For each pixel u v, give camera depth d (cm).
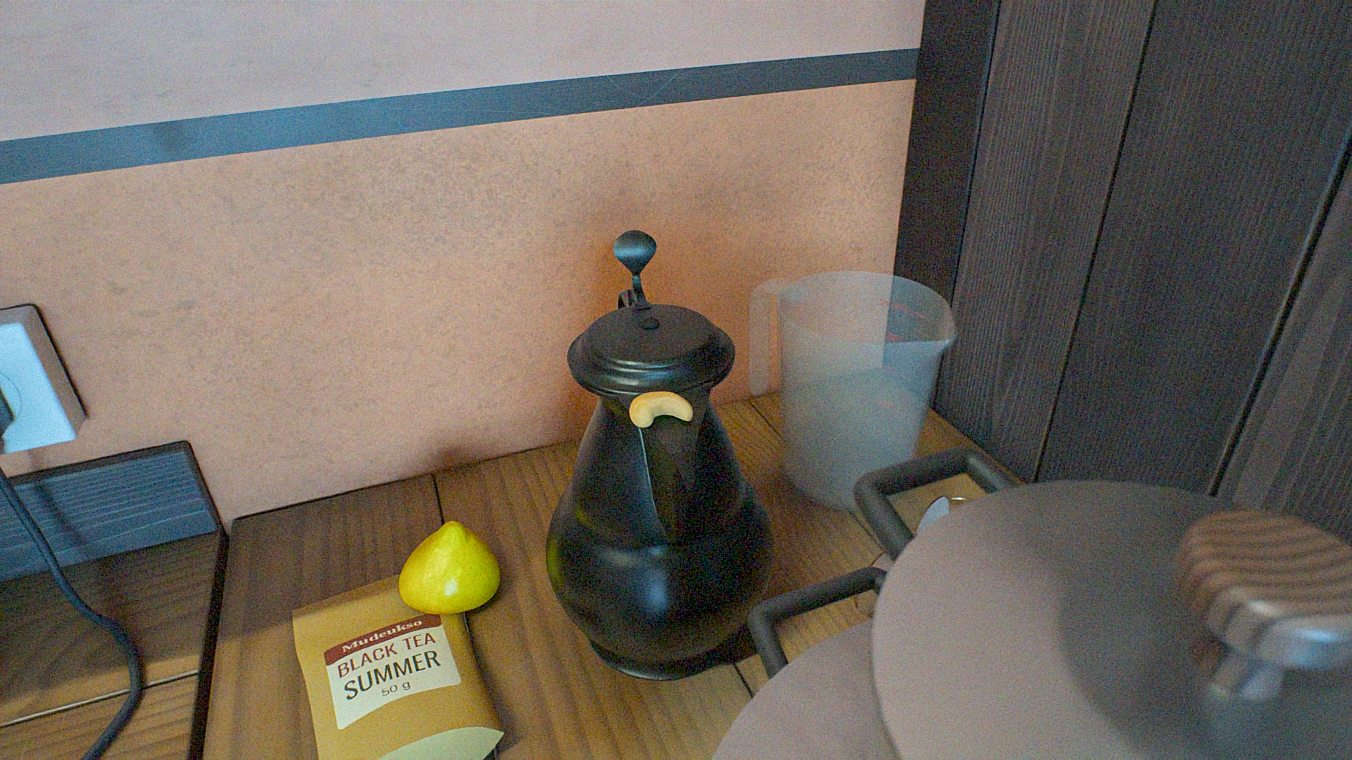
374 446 60.7
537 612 50.2
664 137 57.7
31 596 52.1
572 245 59.0
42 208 45.3
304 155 49.3
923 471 21.6
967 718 13.6
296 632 48.5
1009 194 56.5
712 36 55.5
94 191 45.9
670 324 39.2
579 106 54.4
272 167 49.0
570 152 55.6
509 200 55.6
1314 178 37.3
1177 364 46.6
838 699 24.0
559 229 58.0
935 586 16.4
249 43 45.4
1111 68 46.5
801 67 59.1
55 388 47.5
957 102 59.2
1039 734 13.0
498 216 55.9
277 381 55.5
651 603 40.2
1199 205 43.2
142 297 49.6
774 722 23.5
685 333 38.5
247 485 58.3
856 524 56.7
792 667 25.2
